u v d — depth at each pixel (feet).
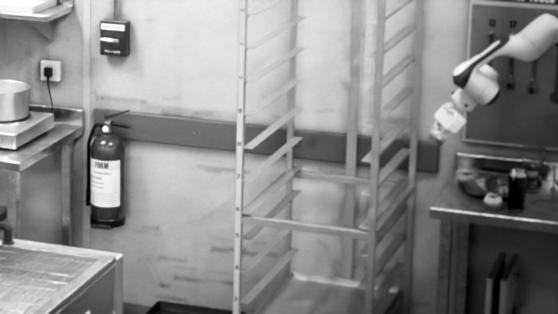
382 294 19.586
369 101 20.768
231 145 21.526
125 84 22.030
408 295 20.706
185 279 22.257
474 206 18.941
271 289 21.800
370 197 18.384
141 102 21.992
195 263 22.153
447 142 20.492
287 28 19.813
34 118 21.716
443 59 20.305
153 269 22.414
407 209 20.491
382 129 20.782
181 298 22.337
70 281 12.443
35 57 22.470
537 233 20.281
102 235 22.612
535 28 18.445
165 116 21.820
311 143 21.096
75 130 22.095
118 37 21.754
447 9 20.164
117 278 12.690
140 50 21.848
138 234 22.397
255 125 21.360
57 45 22.305
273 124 19.973
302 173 20.952
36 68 22.497
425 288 20.976
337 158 21.001
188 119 21.693
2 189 23.077
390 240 21.030
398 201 19.692
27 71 22.559
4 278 12.500
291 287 20.953
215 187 21.821
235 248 19.164
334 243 21.331
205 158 21.794
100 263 12.218
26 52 22.508
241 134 18.854
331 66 20.876
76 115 22.315
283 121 20.125
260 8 18.897
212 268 22.070
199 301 22.241
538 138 19.994
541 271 20.356
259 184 21.571
